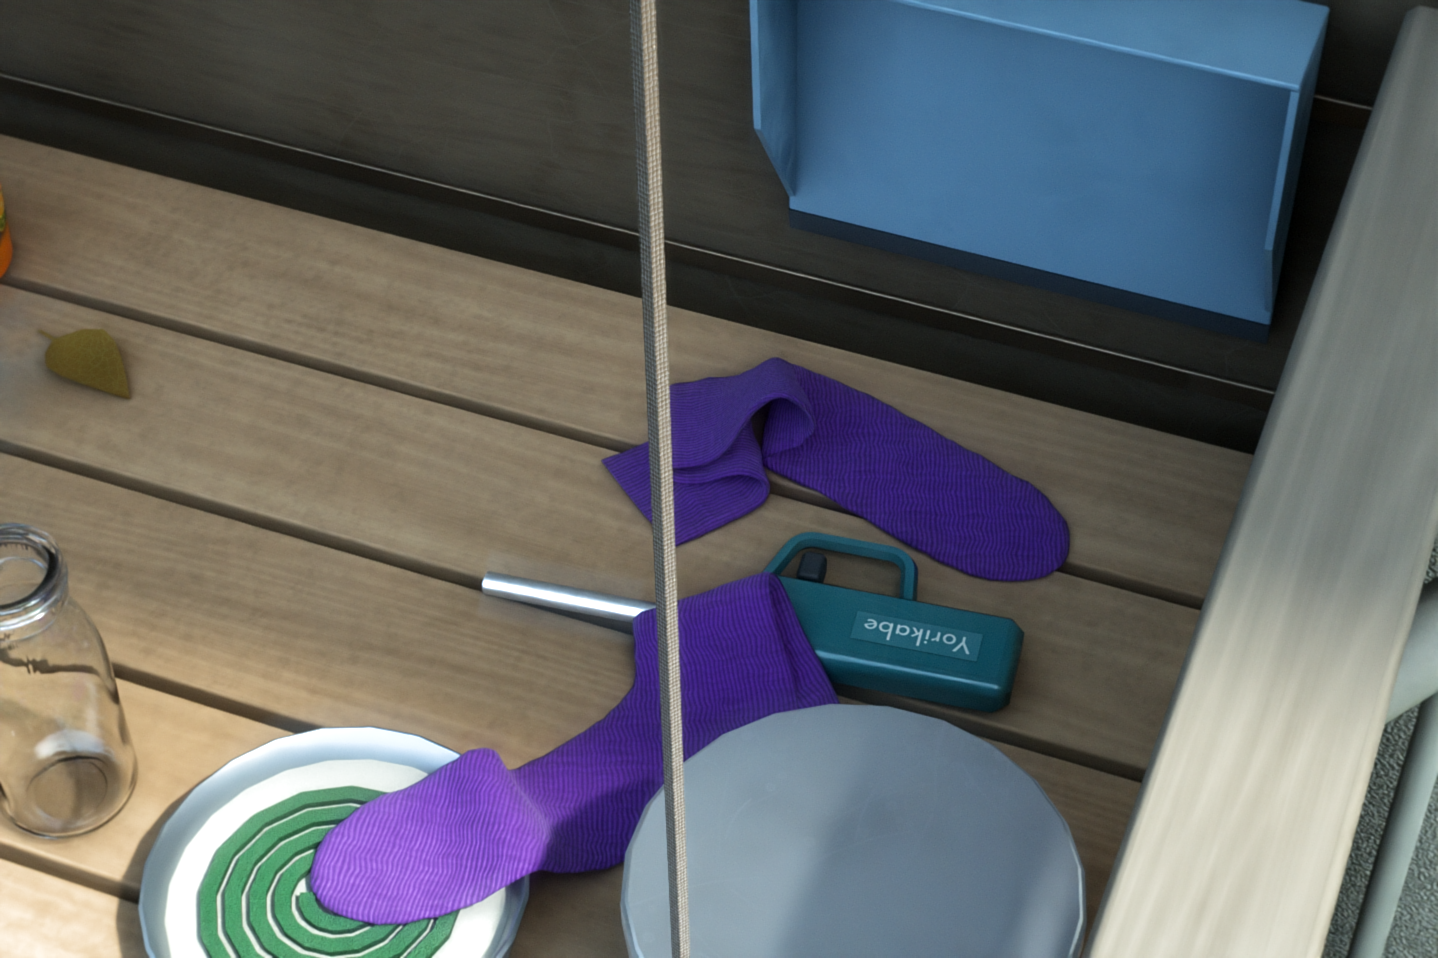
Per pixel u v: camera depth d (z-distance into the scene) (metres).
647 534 1.213
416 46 1.298
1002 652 1.137
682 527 1.212
